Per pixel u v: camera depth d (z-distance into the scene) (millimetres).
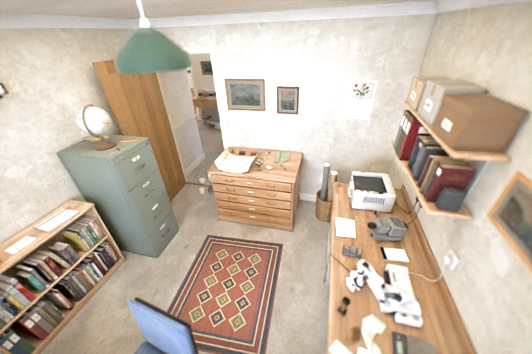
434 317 1289
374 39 2176
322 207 2898
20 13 1623
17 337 1685
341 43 2261
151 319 1239
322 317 2016
